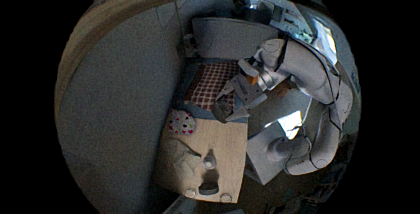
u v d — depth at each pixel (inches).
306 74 3.94
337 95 2.14
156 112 15.97
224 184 12.40
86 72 2.93
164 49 14.91
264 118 53.00
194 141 16.47
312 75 3.54
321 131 4.12
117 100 7.58
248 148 19.28
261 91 8.03
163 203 14.91
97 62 3.95
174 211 6.96
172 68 19.47
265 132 20.58
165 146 16.03
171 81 20.09
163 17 11.11
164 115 18.89
